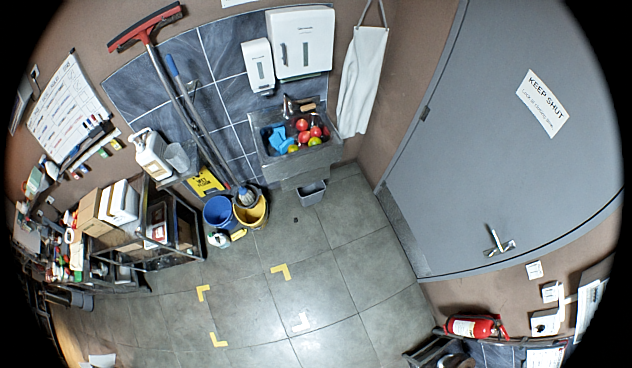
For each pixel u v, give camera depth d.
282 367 1.047
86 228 0.588
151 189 1.167
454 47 0.539
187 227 1.427
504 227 0.561
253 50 0.646
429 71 0.744
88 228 0.600
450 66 0.614
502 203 0.564
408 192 1.291
